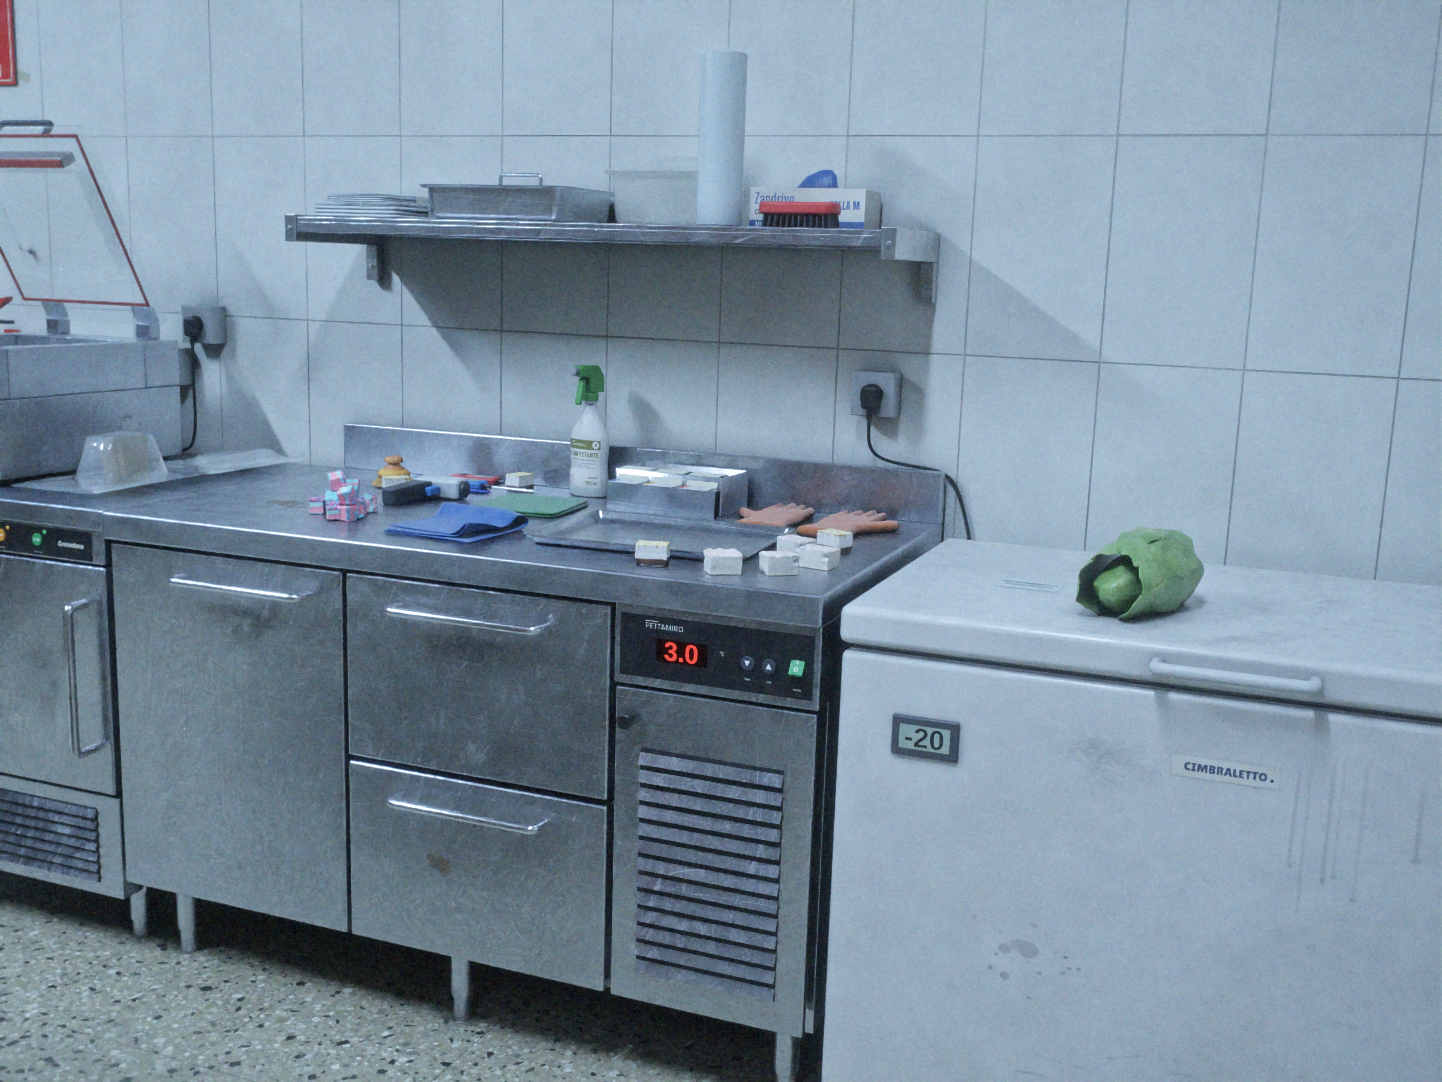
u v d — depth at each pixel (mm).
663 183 2773
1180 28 2555
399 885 2557
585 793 2386
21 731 2836
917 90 2739
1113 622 2112
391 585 2461
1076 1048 2145
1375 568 2579
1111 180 2638
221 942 2934
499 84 3055
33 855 2882
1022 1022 2169
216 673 2632
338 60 3188
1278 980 2020
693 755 2301
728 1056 2573
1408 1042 1970
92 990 2727
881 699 2170
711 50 2589
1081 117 2639
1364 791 1939
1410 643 2046
